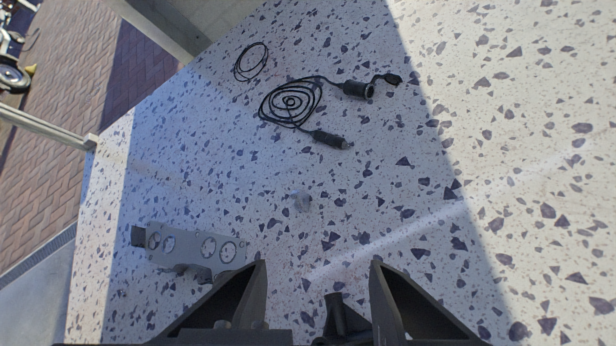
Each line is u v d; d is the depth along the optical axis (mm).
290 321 482
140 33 3040
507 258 378
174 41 1004
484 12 509
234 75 773
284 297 501
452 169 446
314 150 576
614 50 401
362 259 463
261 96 701
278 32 754
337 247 488
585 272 340
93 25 3812
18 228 2813
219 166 686
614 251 335
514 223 388
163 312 614
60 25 4542
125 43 3131
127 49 3054
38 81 4088
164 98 903
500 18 492
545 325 341
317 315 465
